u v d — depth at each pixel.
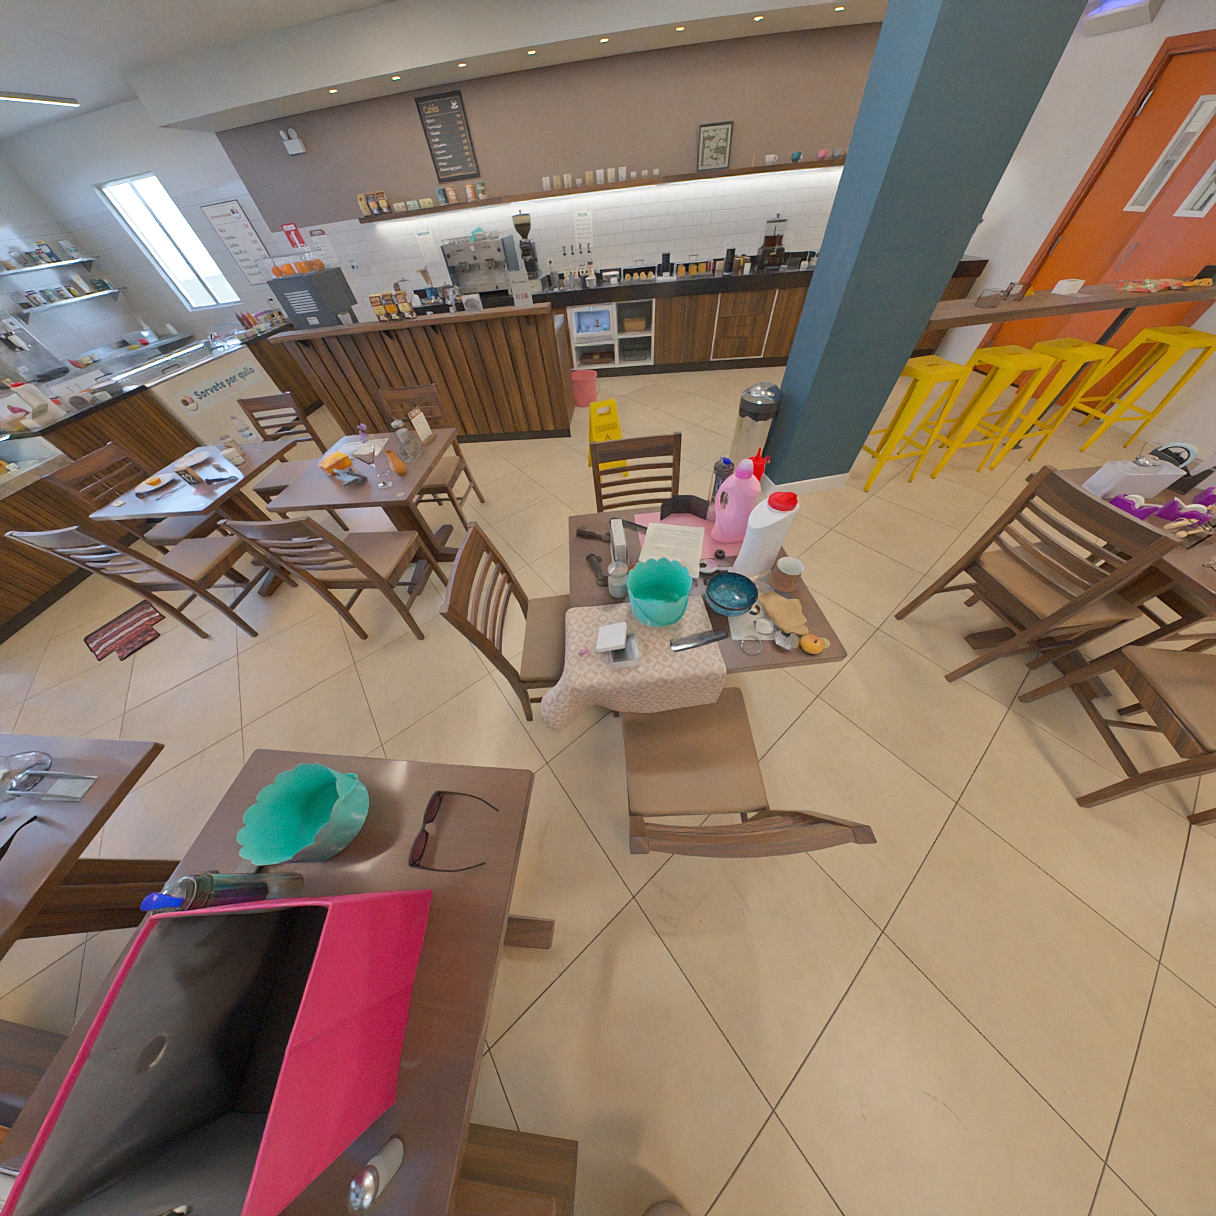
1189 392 2.420
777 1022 0.981
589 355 4.575
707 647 0.949
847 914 1.114
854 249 1.501
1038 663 1.536
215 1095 0.473
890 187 1.336
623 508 2.626
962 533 2.168
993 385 2.105
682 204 3.570
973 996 0.972
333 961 0.430
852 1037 0.949
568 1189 0.706
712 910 1.152
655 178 3.320
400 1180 0.453
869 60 2.788
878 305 1.666
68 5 1.830
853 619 1.831
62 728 1.810
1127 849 1.139
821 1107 0.878
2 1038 0.951
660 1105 0.905
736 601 1.031
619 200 3.578
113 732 1.769
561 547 2.399
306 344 2.884
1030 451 2.687
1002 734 1.411
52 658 2.147
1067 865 1.132
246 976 0.539
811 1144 0.843
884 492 2.495
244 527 1.311
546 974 1.088
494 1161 0.756
